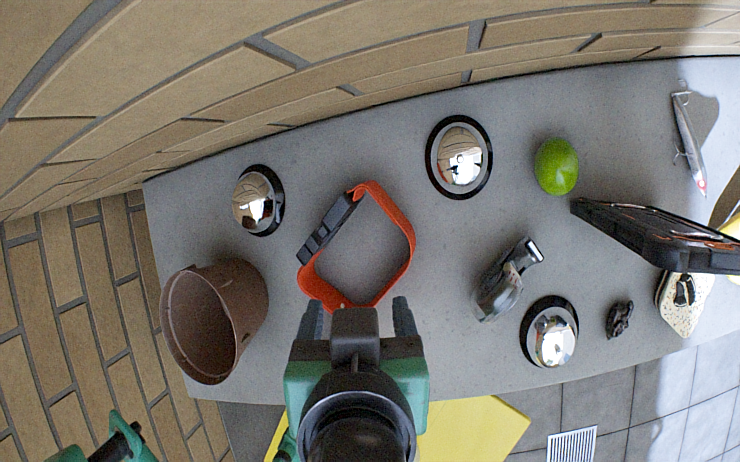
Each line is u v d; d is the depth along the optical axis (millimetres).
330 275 485
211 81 194
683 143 336
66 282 499
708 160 336
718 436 936
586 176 388
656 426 1014
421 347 196
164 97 192
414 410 178
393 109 433
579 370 421
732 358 893
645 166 365
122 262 639
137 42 114
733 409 906
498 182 416
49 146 184
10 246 393
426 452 600
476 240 433
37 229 449
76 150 222
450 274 446
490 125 409
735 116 313
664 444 1011
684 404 973
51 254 473
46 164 225
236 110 285
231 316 395
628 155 369
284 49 189
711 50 287
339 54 223
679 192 355
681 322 339
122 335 612
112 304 599
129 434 360
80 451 261
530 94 391
